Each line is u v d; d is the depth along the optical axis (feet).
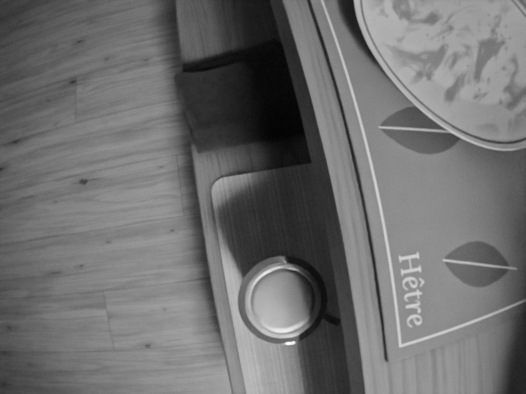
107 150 3.274
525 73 0.677
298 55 0.732
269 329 1.161
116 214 3.156
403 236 0.636
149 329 2.957
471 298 0.608
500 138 0.619
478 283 0.613
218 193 1.645
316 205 1.628
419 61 0.687
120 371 2.879
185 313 2.984
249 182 1.652
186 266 3.062
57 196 3.197
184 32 1.834
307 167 1.662
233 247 1.598
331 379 1.473
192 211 3.152
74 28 3.584
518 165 0.659
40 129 3.339
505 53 0.697
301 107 0.815
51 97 3.408
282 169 1.661
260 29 1.829
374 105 0.686
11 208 3.182
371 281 0.637
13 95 3.436
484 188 0.650
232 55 1.732
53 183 3.223
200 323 2.966
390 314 0.609
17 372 2.853
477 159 0.663
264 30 1.827
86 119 3.343
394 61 0.657
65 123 3.342
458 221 0.639
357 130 0.676
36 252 3.094
